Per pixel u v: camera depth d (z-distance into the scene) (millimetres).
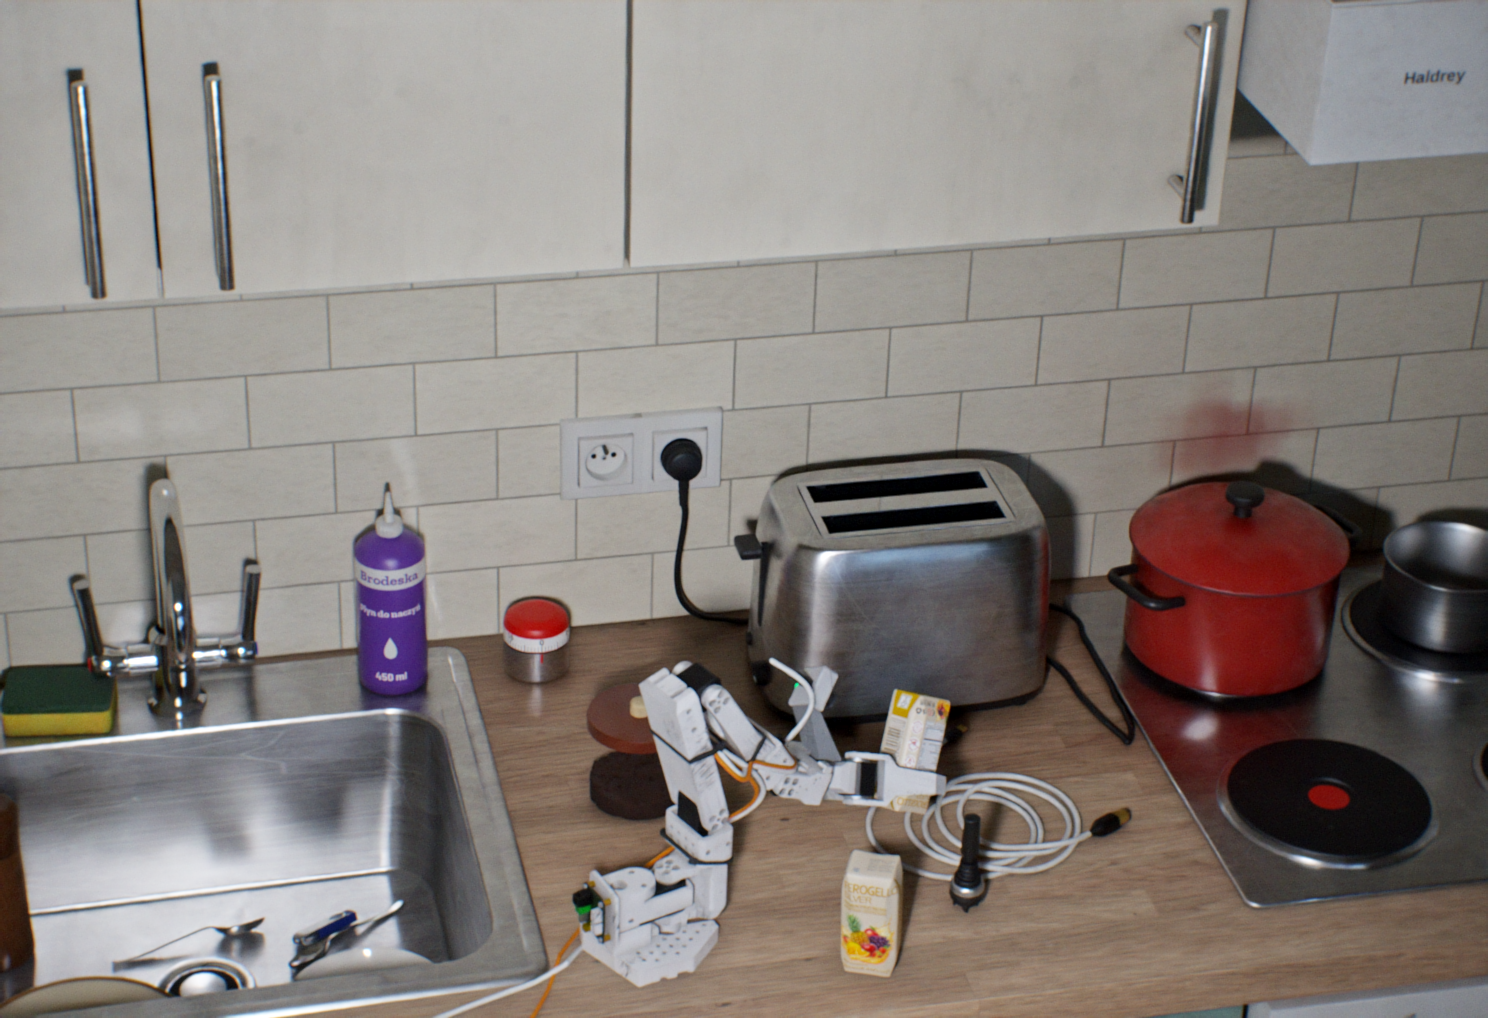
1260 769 2778
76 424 2737
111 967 2769
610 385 2843
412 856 2891
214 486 2800
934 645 2804
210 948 2796
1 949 2744
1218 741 2828
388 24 2275
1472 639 2946
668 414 2864
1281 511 2899
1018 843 2689
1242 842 2694
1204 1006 2564
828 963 2536
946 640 2805
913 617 2784
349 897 2866
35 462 2746
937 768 2783
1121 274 2913
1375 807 2734
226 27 2247
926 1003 2496
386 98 2303
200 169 2297
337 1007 2466
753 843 2675
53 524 2781
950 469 2875
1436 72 2331
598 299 2795
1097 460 3014
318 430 2796
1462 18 2313
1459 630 2940
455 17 2284
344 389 2781
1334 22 2289
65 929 2814
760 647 2854
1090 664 2944
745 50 2352
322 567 2868
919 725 2608
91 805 2799
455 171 2345
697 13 2327
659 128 2367
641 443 2870
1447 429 3094
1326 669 2941
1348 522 2963
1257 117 2863
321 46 2271
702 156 2388
